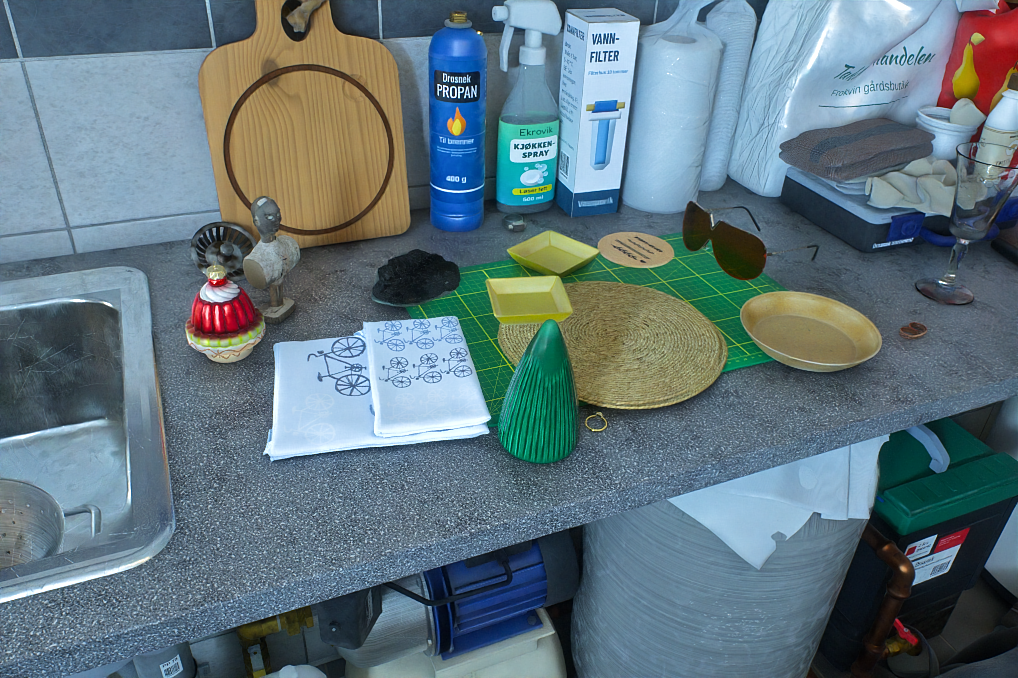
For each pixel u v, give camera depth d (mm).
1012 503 1496
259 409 761
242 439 724
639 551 1100
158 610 568
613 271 1016
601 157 1120
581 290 947
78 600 572
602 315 902
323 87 975
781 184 1232
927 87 1254
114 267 970
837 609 1577
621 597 1168
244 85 939
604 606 1216
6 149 917
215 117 939
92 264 983
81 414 980
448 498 672
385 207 1057
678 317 905
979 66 1179
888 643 1411
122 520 634
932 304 985
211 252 971
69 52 893
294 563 608
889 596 1303
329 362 814
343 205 1035
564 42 1086
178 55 937
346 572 610
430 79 1009
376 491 676
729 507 1002
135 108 948
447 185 1064
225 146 958
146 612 566
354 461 706
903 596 1286
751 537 997
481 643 1264
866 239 1084
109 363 953
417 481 688
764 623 1090
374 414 750
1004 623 1685
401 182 1054
